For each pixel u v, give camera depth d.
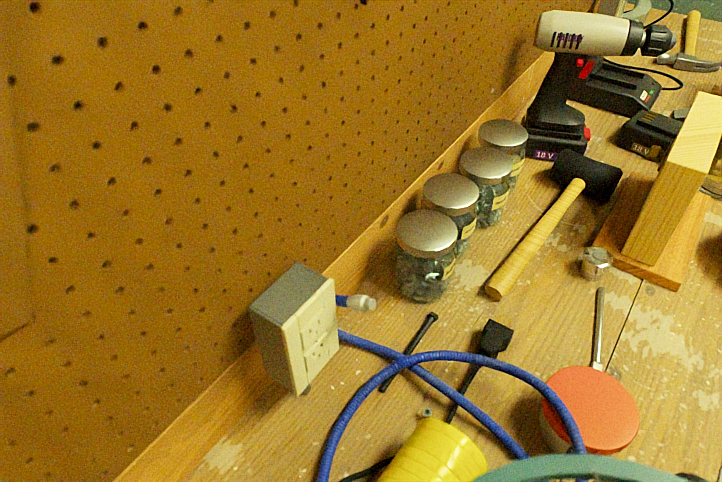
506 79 0.861
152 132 0.317
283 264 0.507
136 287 0.358
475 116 0.806
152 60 0.298
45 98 0.257
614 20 0.750
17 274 0.274
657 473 0.322
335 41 0.433
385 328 0.651
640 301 0.678
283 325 0.439
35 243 0.283
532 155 0.901
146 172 0.326
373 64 0.497
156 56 0.299
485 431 0.554
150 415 0.428
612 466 0.326
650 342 0.633
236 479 0.520
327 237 0.561
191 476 0.522
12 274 0.271
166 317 0.396
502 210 0.811
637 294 0.687
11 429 0.319
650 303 0.676
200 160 0.360
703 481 0.347
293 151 0.446
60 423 0.350
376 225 0.667
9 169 0.244
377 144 0.570
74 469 0.379
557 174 0.828
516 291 0.693
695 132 0.645
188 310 0.415
